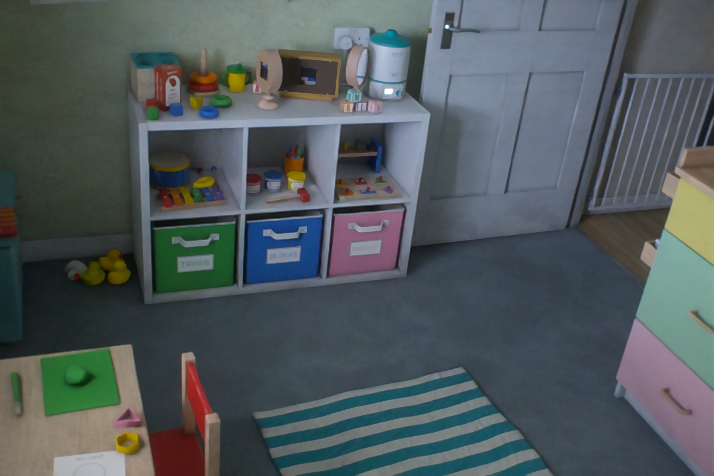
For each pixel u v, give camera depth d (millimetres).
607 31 3533
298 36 3231
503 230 3882
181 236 3062
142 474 1774
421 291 3414
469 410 2768
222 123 2872
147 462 1806
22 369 2033
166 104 2879
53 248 3311
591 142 3855
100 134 3158
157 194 3070
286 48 3238
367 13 3280
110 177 3258
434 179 3600
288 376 2845
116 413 1930
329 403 2726
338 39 3256
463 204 3713
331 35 3275
